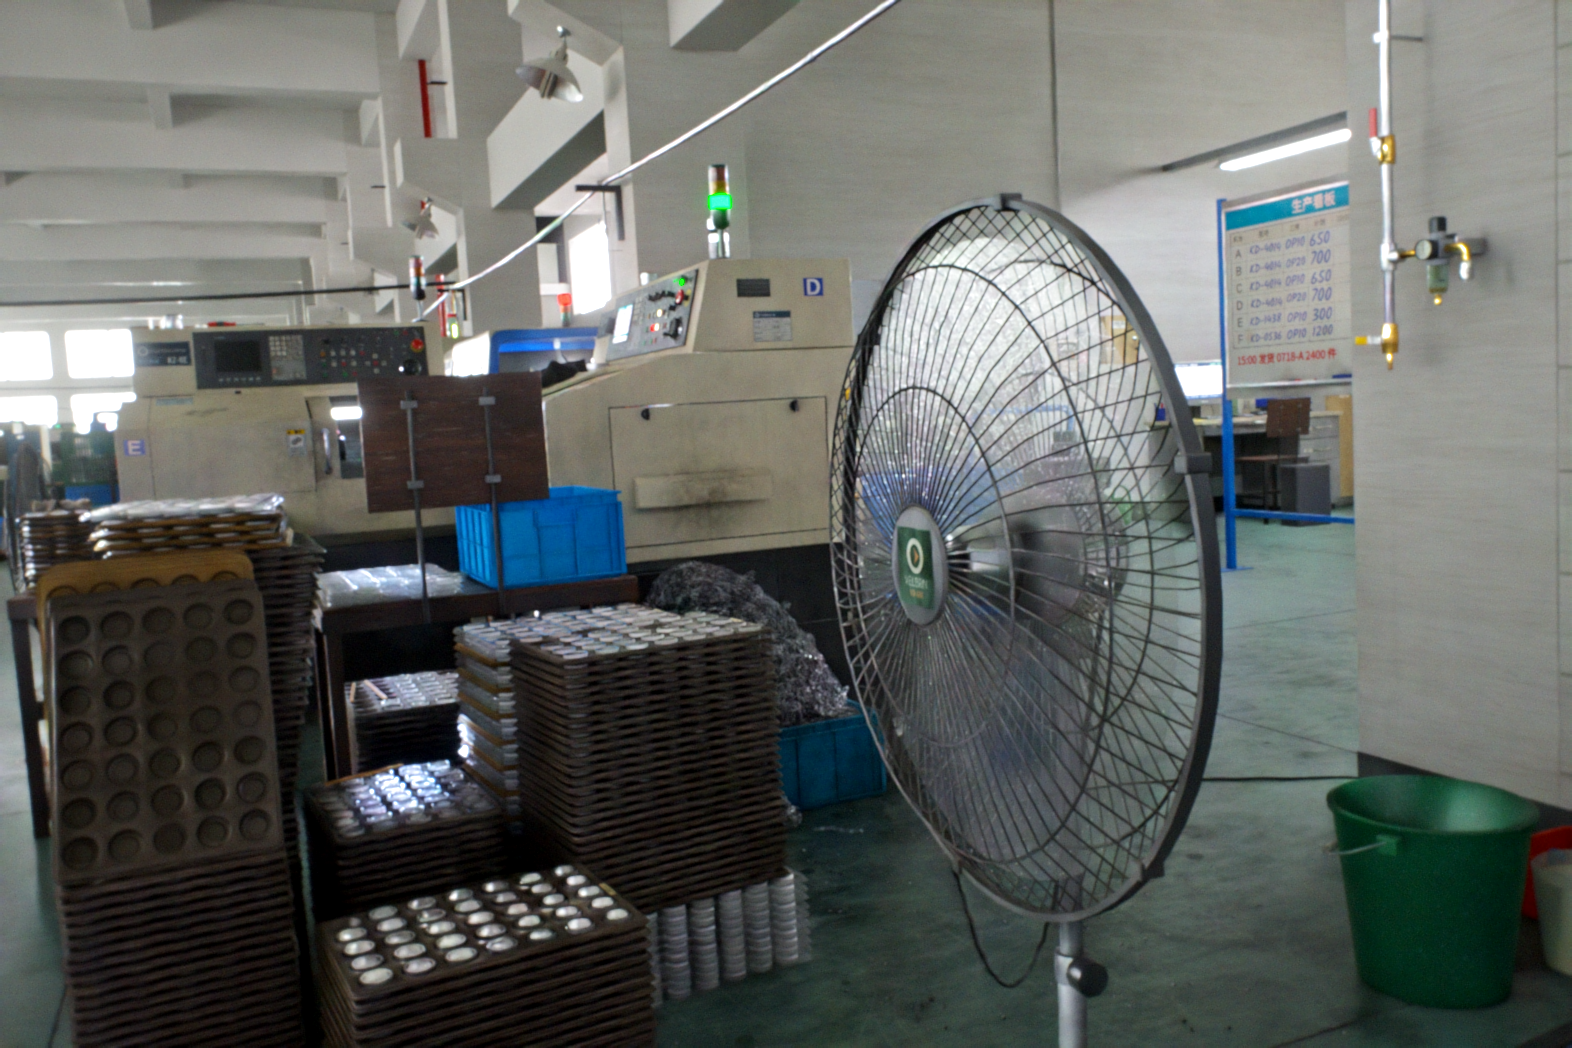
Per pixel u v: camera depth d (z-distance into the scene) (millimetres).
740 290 3507
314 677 4514
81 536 3378
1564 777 2553
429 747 2826
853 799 3288
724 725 2267
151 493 4207
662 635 2261
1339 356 6144
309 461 4392
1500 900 2010
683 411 3465
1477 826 2206
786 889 2328
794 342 3581
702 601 3209
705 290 3470
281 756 2246
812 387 3610
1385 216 2695
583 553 2939
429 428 2763
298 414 4433
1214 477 10086
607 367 3936
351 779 2489
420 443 2757
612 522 2963
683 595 3221
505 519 2862
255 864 1823
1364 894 2098
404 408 2727
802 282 3580
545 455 2869
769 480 3534
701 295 3470
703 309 3471
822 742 3234
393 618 2754
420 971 1660
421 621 2775
